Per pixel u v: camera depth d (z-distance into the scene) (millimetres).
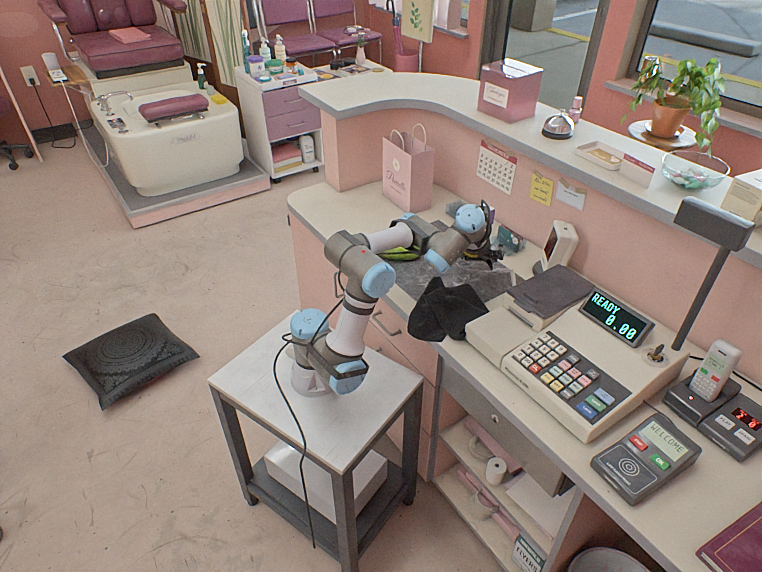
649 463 979
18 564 1612
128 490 1792
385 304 1472
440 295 1350
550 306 1211
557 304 1216
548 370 1125
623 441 1016
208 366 2219
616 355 1124
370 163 1830
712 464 1014
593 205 1355
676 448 982
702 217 964
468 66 4050
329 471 1211
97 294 2582
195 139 3013
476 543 1653
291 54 4089
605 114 3241
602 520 1340
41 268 2742
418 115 1747
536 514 1330
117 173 3316
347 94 1709
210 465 1862
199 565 1604
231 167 3269
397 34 3985
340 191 1820
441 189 1839
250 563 1607
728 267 1128
